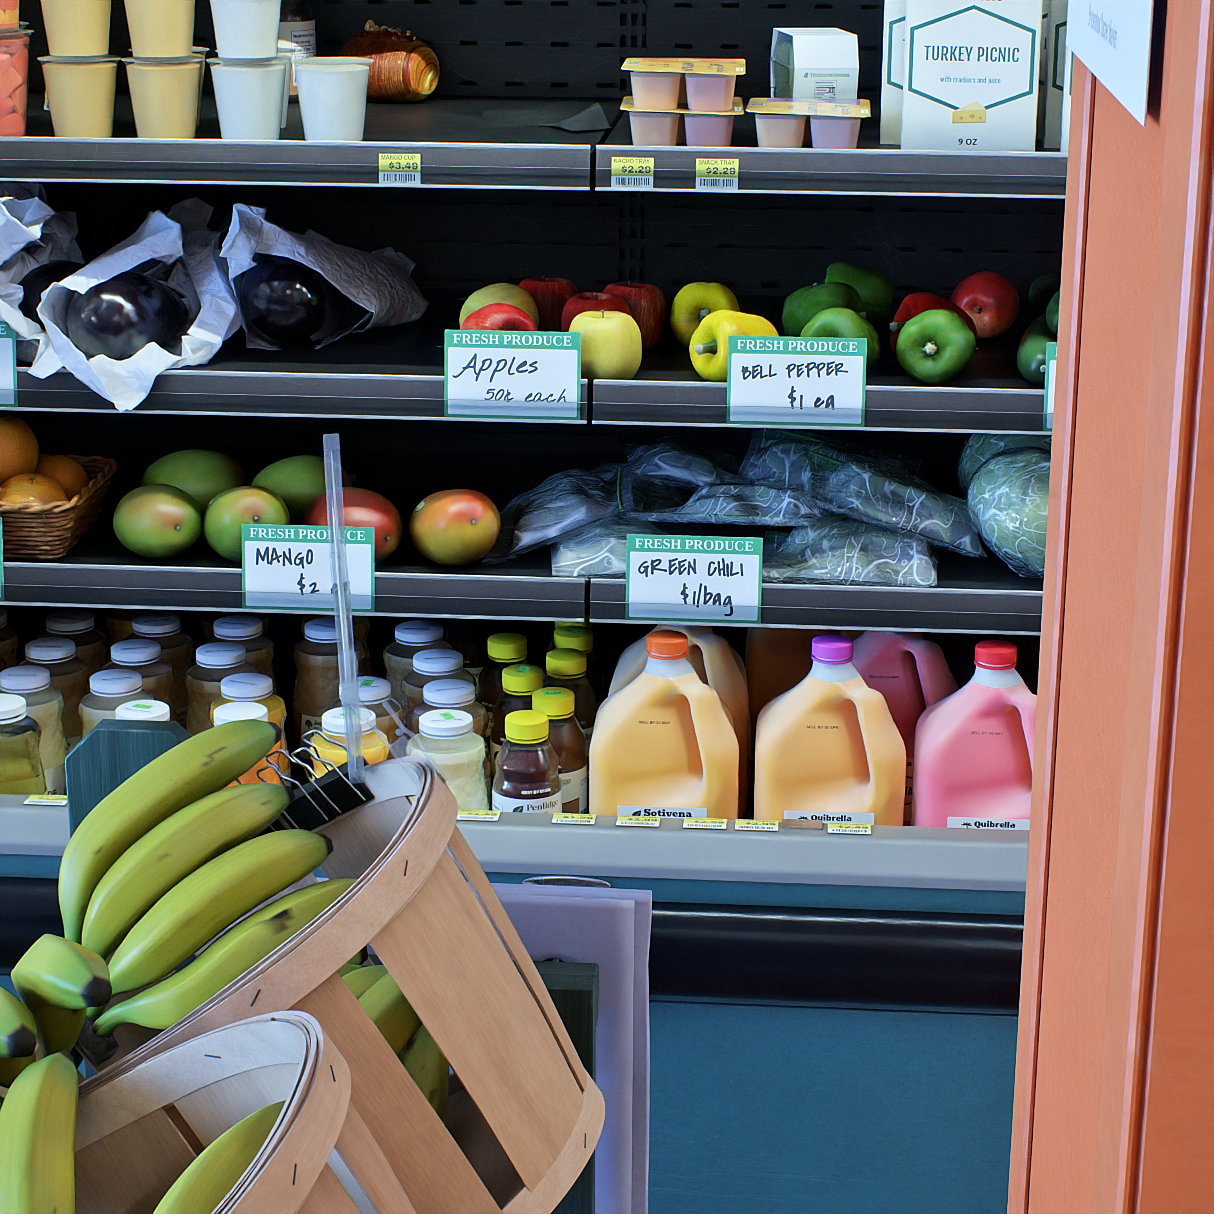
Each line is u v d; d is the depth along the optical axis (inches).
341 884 57.59
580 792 109.59
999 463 106.79
